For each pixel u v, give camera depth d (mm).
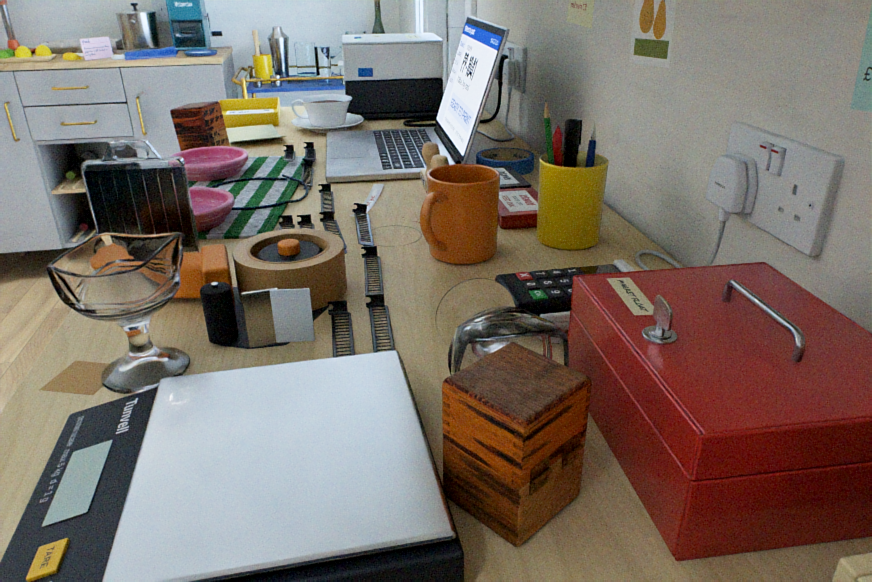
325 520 350
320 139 1310
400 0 2962
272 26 2971
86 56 2547
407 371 551
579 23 1018
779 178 589
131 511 357
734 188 619
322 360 493
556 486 390
